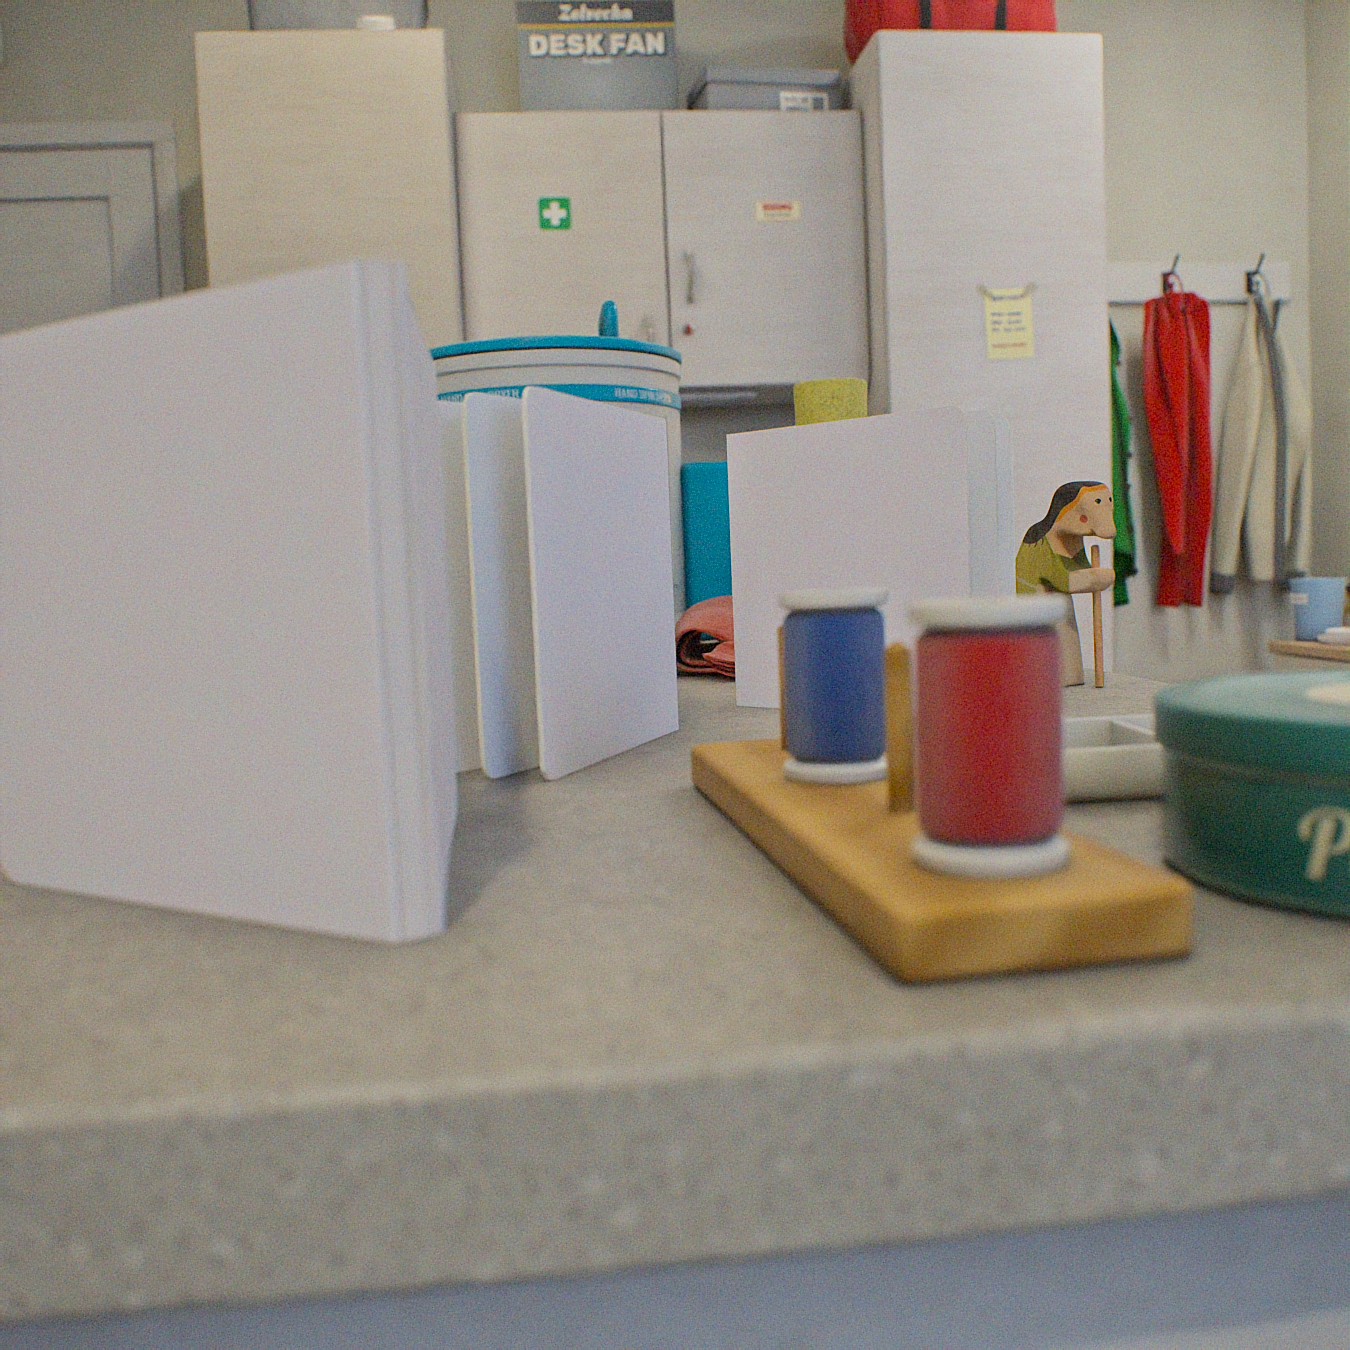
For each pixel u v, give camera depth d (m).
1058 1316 0.251
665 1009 0.244
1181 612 3.470
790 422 3.303
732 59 3.215
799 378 2.918
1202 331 3.314
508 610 0.524
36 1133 0.207
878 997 0.245
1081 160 2.801
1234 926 0.279
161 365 0.313
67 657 0.344
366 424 0.283
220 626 0.312
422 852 0.296
